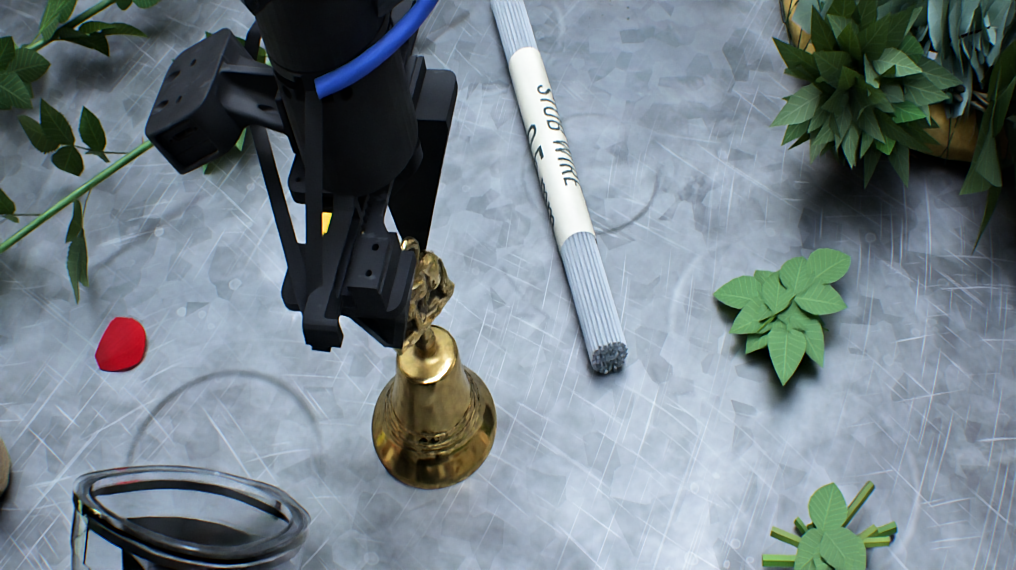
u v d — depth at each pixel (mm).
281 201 607
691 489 727
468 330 799
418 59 649
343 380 781
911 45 793
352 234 591
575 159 878
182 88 600
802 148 875
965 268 809
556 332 795
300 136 572
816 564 670
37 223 819
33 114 930
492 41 949
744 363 775
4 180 892
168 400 777
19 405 779
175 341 803
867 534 683
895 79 800
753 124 890
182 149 602
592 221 845
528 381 775
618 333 765
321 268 564
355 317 629
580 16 961
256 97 592
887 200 845
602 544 710
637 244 832
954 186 850
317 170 549
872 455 733
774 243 828
